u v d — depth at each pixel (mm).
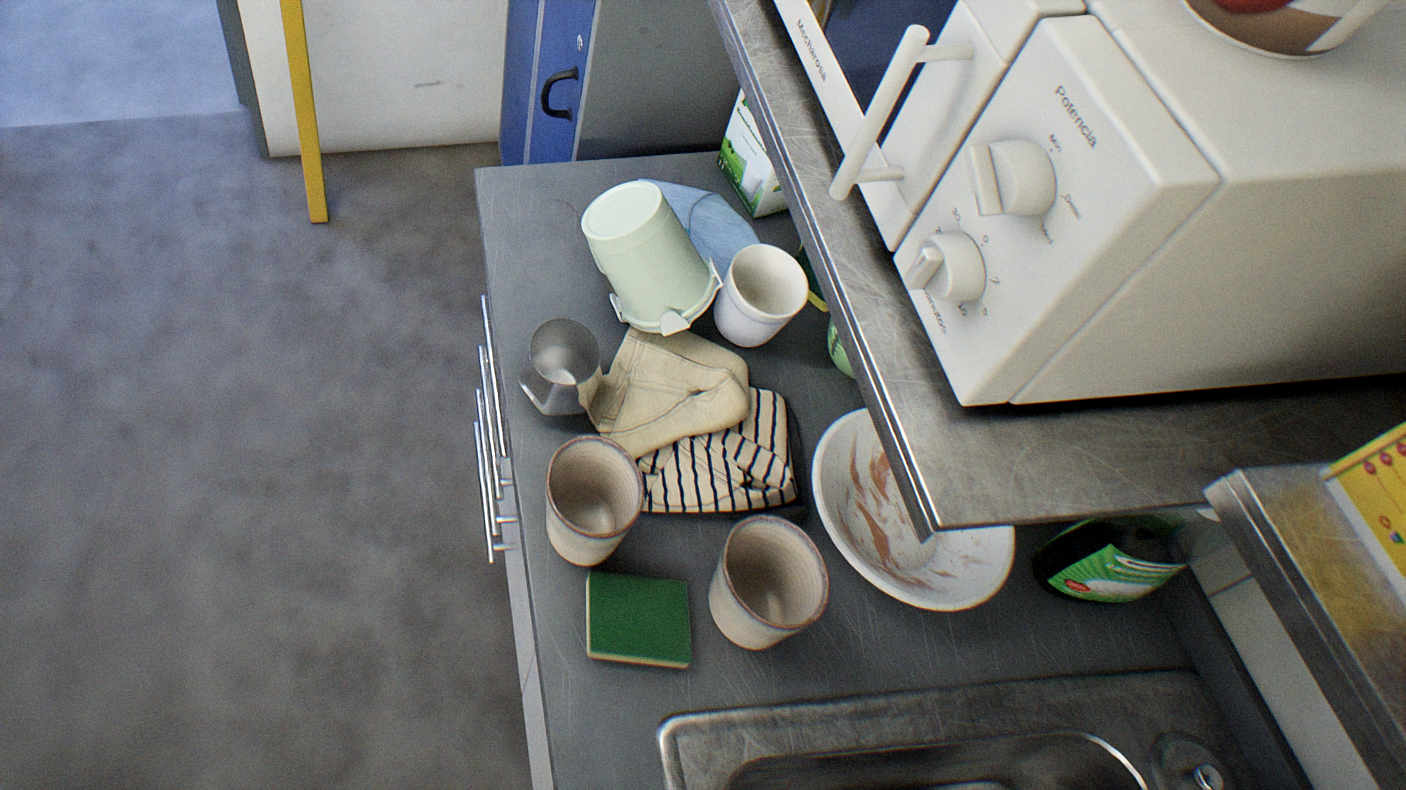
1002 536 912
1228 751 844
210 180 2358
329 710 1622
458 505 1838
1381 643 469
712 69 1263
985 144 531
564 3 1388
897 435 625
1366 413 623
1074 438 616
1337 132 459
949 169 610
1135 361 580
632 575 950
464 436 1926
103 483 1879
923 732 858
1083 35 507
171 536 1811
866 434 993
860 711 868
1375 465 492
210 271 2189
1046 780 924
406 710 1619
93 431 1948
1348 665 469
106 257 2218
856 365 676
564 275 1174
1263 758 821
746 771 861
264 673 1659
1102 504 589
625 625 895
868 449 997
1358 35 501
